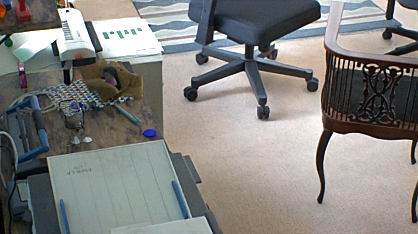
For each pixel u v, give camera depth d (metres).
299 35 4.372
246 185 3.125
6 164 1.974
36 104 2.088
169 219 1.464
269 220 2.933
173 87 3.825
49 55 2.558
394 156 3.330
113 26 2.753
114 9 4.653
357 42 4.319
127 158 1.590
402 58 2.580
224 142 3.399
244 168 3.229
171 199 1.506
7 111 2.116
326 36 2.719
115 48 2.598
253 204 3.017
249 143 3.396
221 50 3.906
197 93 3.698
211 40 3.517
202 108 3.652
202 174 3.186
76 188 1.513
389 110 2.776
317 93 3.801
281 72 3.768
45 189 1.580
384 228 2.906
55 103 2.239
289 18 3.449
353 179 3.176
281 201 3.038
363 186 3.135
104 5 4.703
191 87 3.694
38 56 2.550
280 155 3.319
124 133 2.114
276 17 3.431
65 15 2.668
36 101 2.104
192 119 3.563
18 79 2.370
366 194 3.089
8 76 2.385
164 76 3.923
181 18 4.544
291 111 3.644
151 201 1.498
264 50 3.649
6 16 1.689
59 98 2.265
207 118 3.574
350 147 3.385
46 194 1.566
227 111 3.632
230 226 2.898
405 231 2.893
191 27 4.437
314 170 3.227
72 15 2.669
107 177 1.542
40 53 2.570
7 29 1.649
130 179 1.542
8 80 2.363
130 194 1.509
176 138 3.420
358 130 2.771
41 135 1.954
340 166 3.256
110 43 2.631
